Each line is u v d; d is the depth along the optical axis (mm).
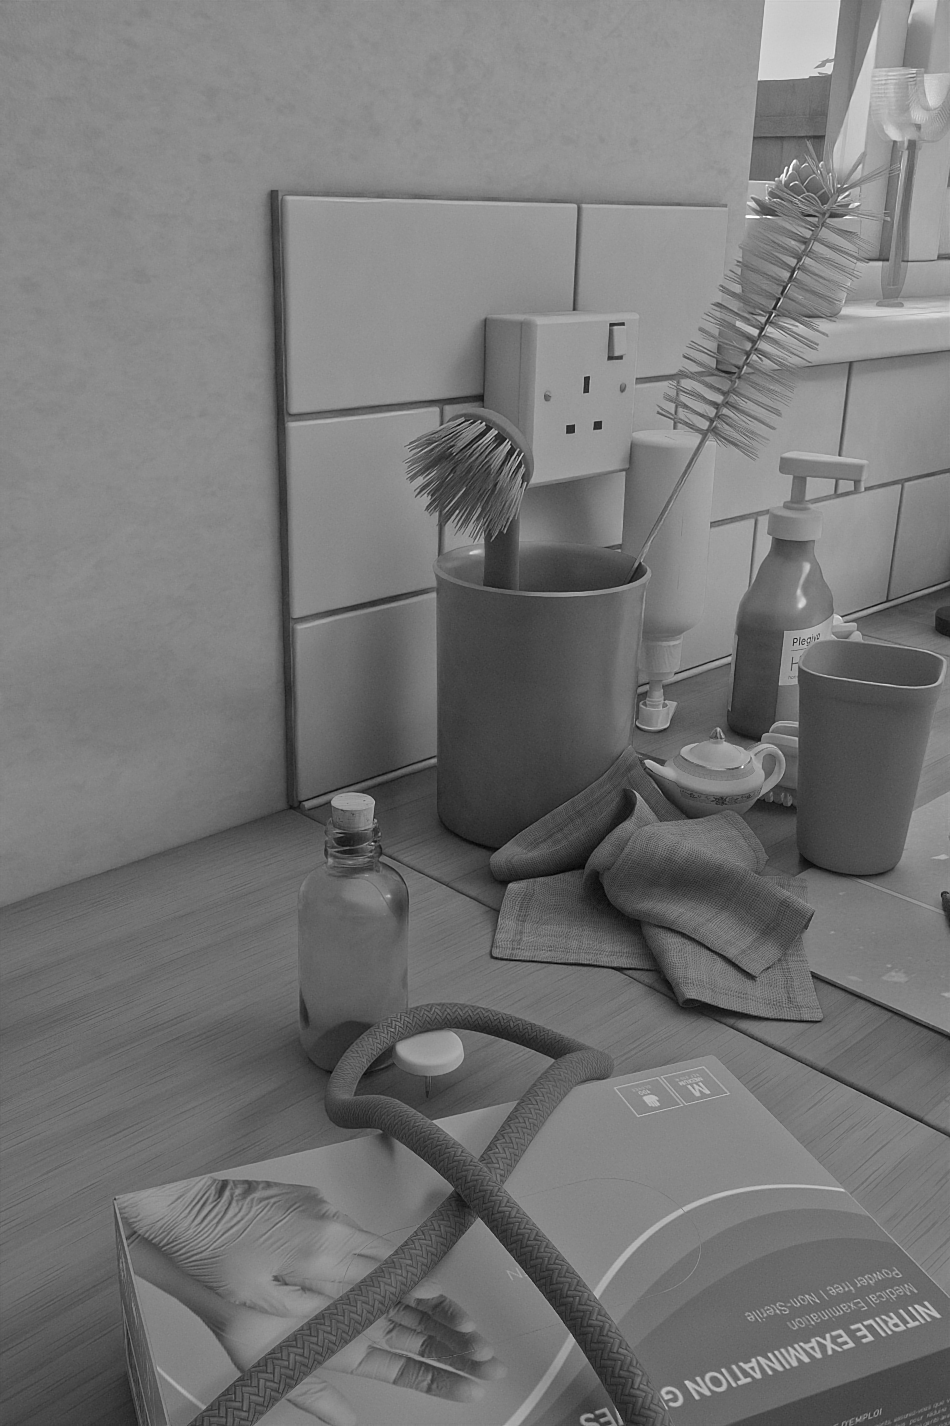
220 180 595
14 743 596
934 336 1008
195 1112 476
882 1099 494
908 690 603
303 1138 464
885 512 1071
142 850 660
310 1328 296
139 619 625
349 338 656
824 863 651
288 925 599
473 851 672
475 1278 328
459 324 703
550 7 702
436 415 708
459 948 584
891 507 1076
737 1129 384
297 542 666
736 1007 539
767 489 946
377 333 667
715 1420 292
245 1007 538
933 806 732
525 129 712
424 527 723
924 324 994
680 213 803
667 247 803
